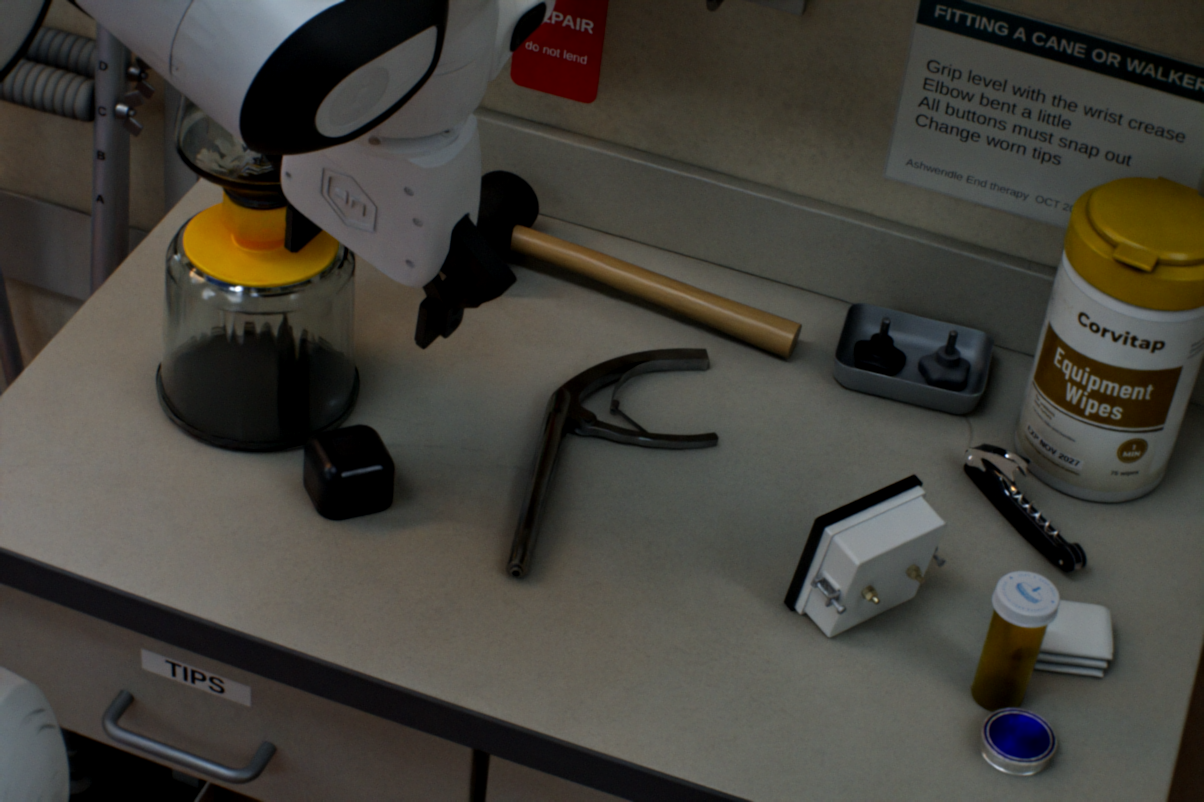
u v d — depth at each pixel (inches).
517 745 52.57
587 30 62.78
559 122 66.65
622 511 58.34
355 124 39.90
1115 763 53.15
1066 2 59.07
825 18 61.78
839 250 65.20
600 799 53.60
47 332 78.73
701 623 55.51
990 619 56.57
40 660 57.83
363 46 38.38
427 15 39.28
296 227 49.96
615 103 65.63
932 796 51.86
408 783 55.61
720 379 62.86
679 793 51.69
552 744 52.15
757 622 55.72
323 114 38.96
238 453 58.57
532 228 67.46
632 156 65.89
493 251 47.19
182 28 38.50
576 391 61.01
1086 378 58.18
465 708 52.57
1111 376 57.78
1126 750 53.50
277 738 56.32
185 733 57.48
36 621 56.96
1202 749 72.16
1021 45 60.16
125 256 72.86
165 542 55.78
